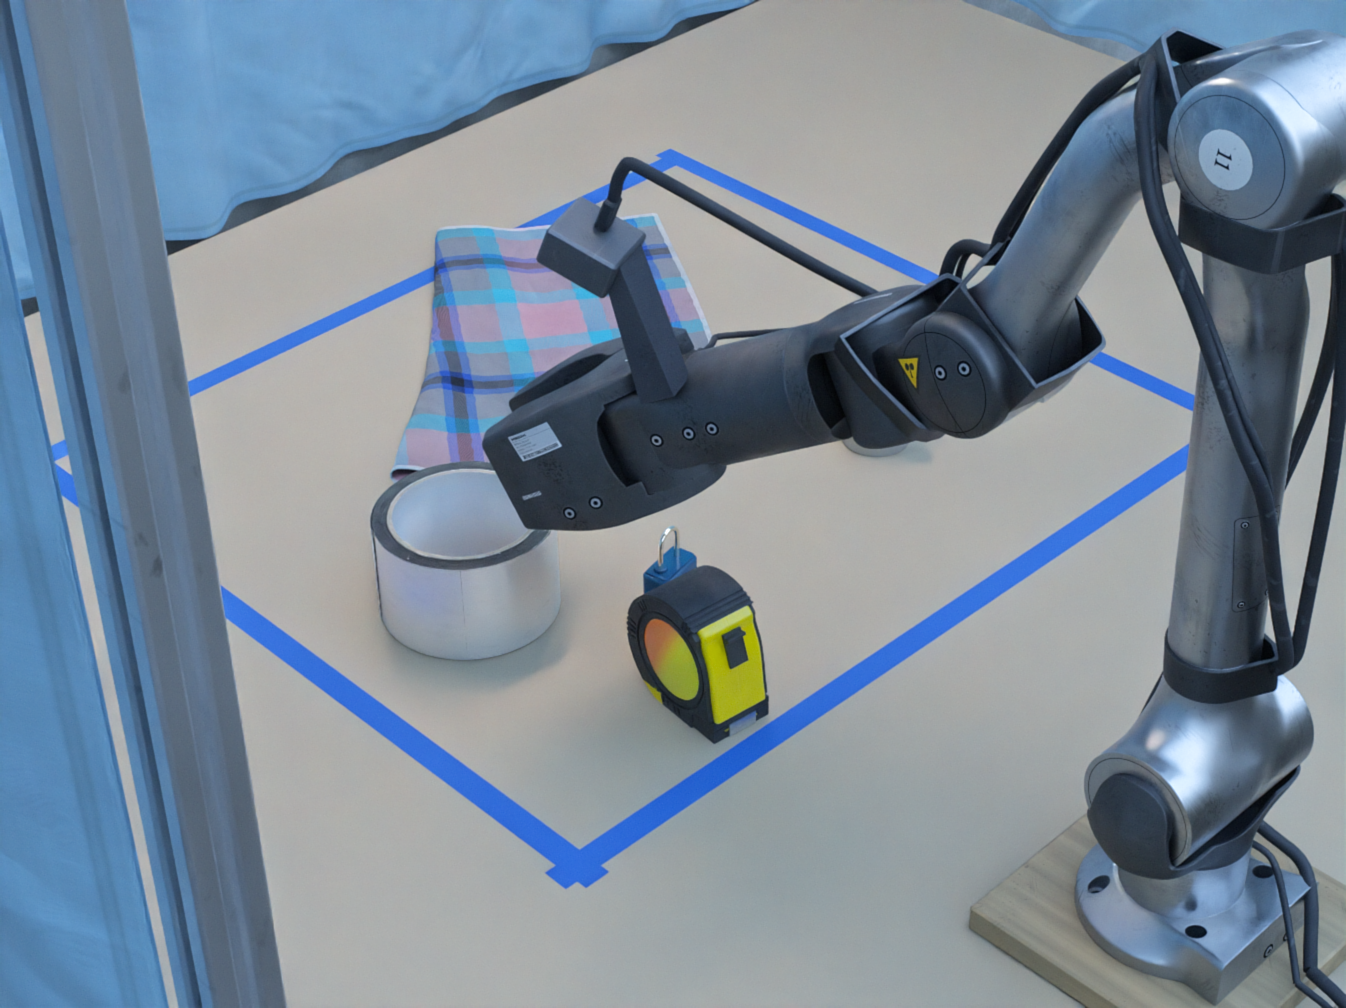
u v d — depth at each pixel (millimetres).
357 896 1272
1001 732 1373
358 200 1911
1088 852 1255
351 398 1672
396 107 1980
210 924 545
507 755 1362
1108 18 2131
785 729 1377
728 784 1340
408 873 1285
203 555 494
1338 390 1017
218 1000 559
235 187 1897
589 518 1301
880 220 1874
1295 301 999
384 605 1447
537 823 1315
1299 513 1546
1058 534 1530
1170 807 1126
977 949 1235
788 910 1259
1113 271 1804
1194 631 1106
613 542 1529
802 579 1494
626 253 1211
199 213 1850
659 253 1833
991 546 1521
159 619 493
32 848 532
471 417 1647
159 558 485
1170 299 1769
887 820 1314
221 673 513
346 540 1534
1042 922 1226
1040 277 1088
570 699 1402
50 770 513
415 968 1229
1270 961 1203
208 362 1713
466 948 1240
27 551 474
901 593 1482
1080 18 2139
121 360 456
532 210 1894
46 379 1697
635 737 1374
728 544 1526
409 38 1951
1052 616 1461
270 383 1689
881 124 2010
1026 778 1341
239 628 1461
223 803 534
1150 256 1822
